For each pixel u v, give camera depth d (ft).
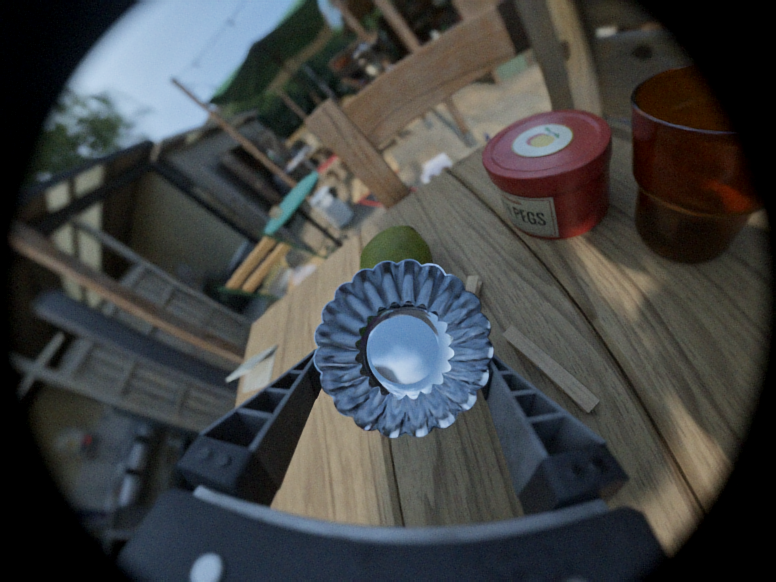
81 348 3.226
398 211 1.083
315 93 22.629
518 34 0.780
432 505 0.391
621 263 0.388
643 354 0.294
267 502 0.170
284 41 6.568
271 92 24.434
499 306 0.549
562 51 0.594
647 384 0.269
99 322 1.926
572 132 0.387
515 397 0.241
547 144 0.420
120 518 3.964
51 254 1.433
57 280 4.530
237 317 8.180
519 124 0.522
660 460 0.202
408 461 0.481
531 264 0.543
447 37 0.807
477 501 0.350
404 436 0.524
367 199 8.380
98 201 4.656
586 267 0.443
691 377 0.220
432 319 0.413
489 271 0.616
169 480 7.099
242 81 7.358
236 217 10.759
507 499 0.322
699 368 0.216
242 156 20.093
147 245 9.529
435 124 8.683
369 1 8.401
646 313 0.317
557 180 0.378
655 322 0.299
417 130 9.542
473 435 0.432
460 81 0.984
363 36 5.700
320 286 1.184
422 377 0.387
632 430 0.253
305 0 4.659
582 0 0.427
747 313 0.182
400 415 0.335
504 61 0.896
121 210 7.143
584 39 0.536
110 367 3.743
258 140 16.129
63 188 3.515
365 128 1.135
